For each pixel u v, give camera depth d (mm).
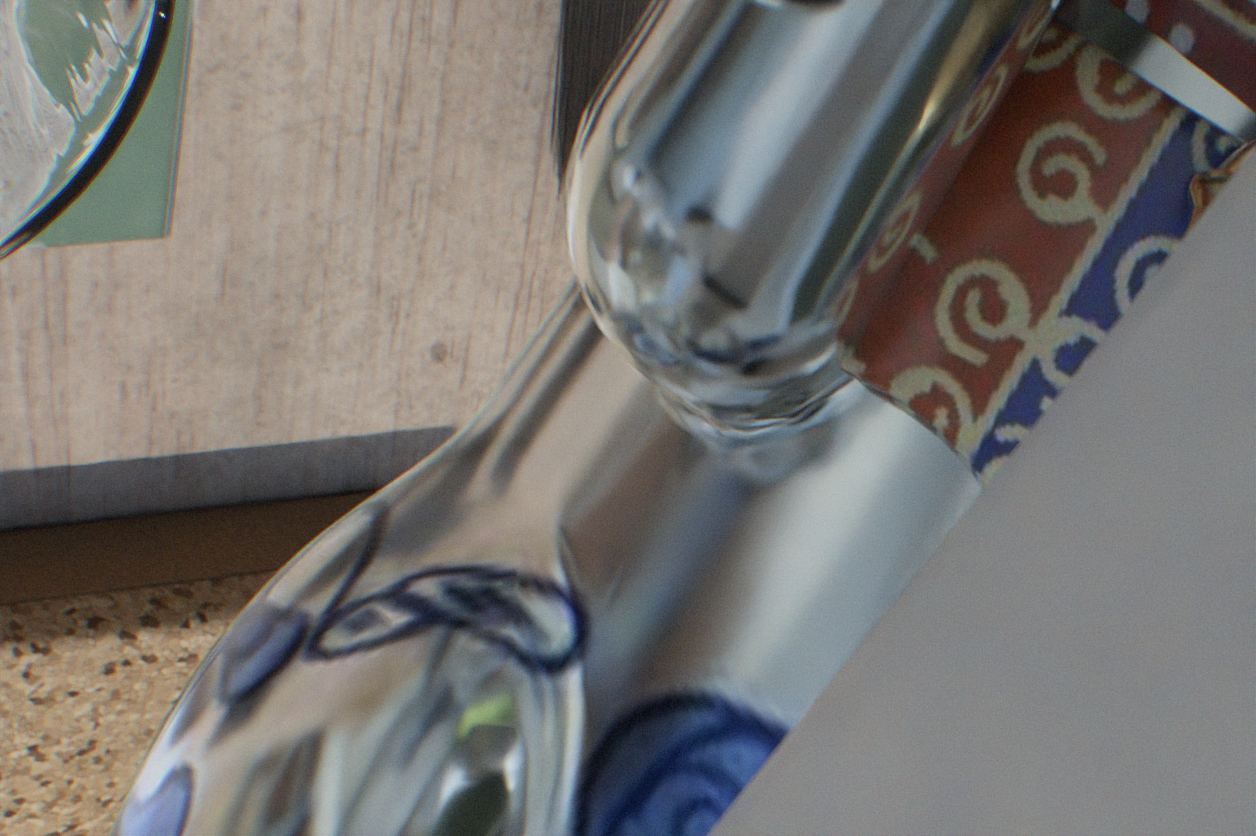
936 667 72
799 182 126
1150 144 134
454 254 617
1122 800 59
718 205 125
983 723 67
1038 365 132
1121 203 133
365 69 572
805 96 125
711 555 134
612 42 574
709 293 127
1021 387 132
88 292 578
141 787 141
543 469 141
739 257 126
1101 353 77
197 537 627
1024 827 62
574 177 129
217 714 136
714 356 129
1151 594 63
